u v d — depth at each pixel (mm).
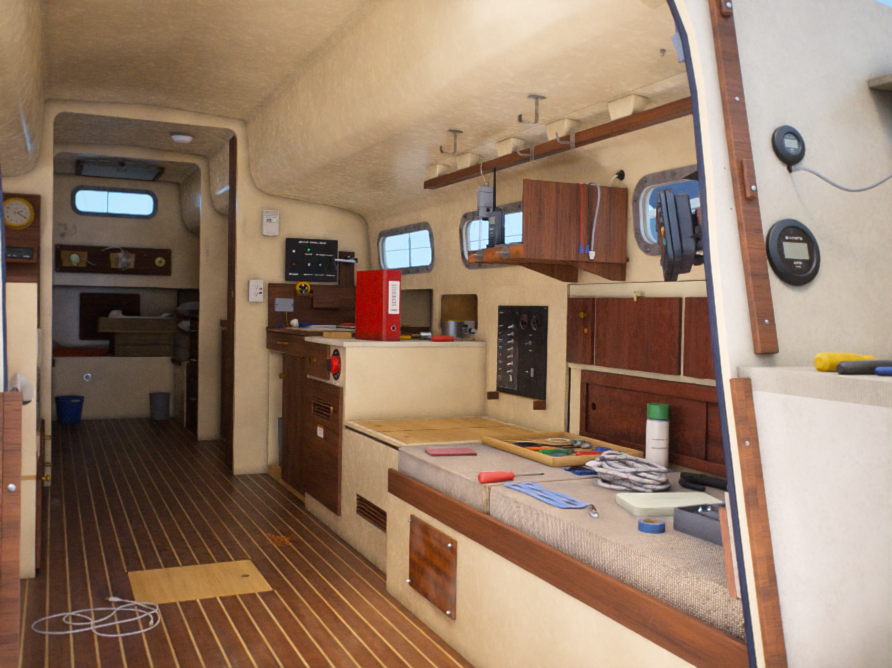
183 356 6711
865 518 1149
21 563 2938
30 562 2949
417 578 2630
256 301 4785
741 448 1309
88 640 2419
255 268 4822
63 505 4009
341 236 5022
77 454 5353
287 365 4413
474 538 2290
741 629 1440
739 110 1453
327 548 3386
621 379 2850
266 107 4324
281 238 4877
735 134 1439
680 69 2082
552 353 3267
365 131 3160
